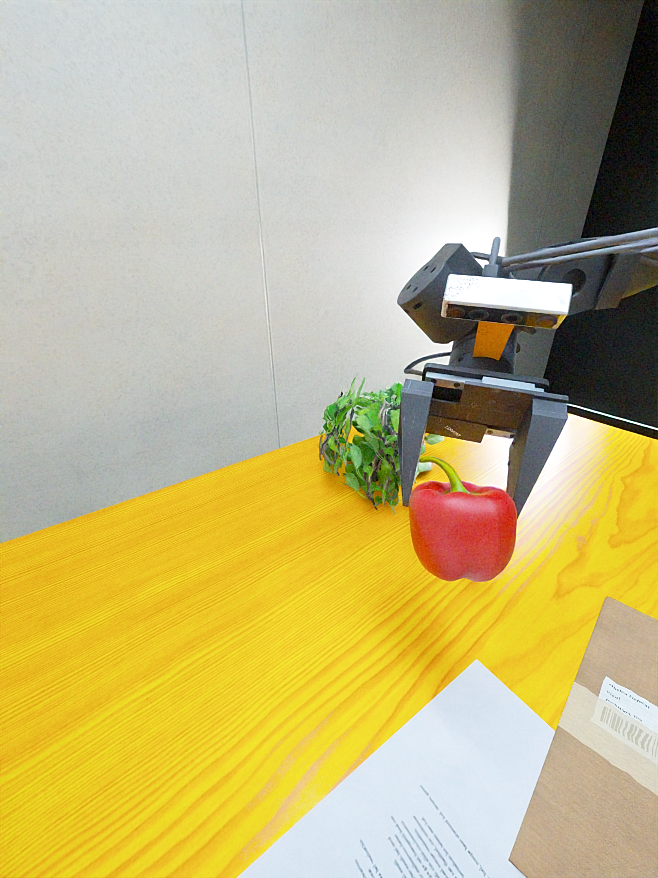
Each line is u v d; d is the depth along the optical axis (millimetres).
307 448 729
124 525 537
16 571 464
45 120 568
